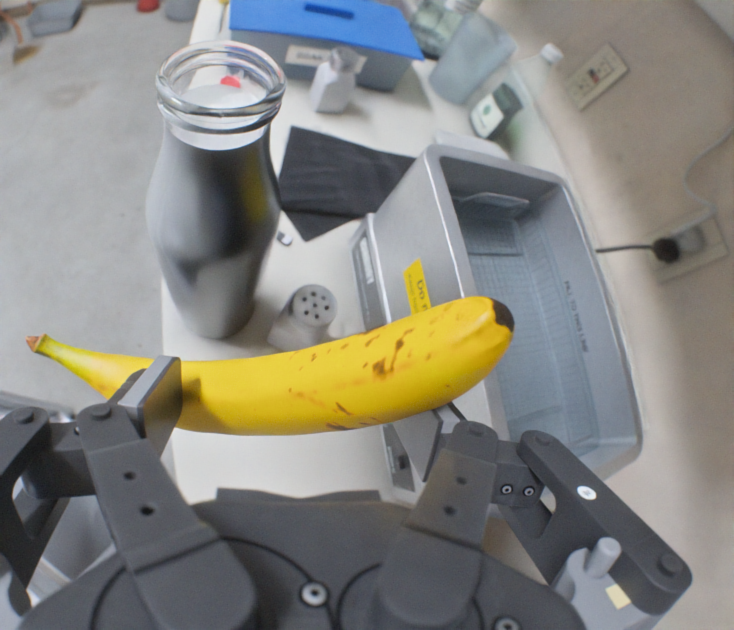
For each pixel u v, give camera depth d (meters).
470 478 0.065
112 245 1.119
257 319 0.374
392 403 0.096
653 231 0.434
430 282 0.277
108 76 1.254
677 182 0.387
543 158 0.578
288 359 0.112
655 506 0.436
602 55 0.436
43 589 0.219
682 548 0.382
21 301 0.932
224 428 0.122
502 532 0.763
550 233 0.367
